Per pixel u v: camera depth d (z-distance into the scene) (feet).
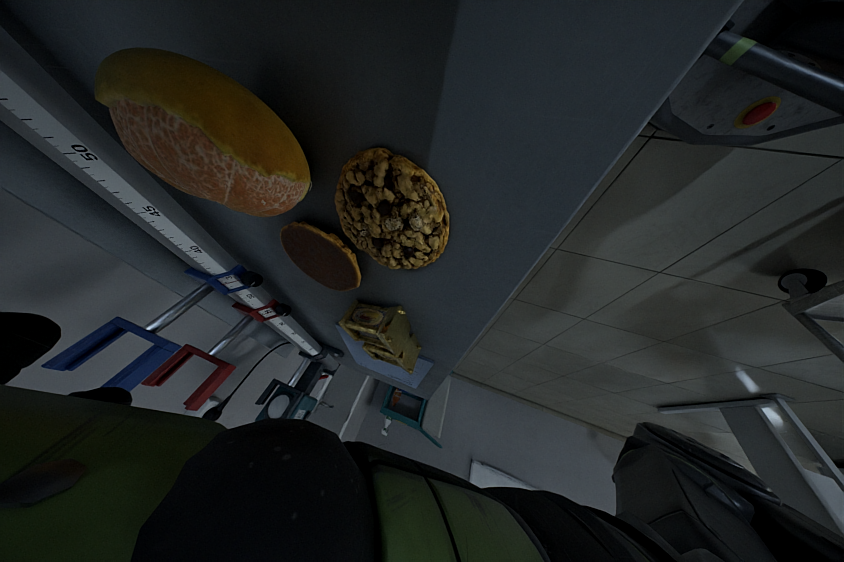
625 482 0.532
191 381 1.631
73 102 0.449
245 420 2.289
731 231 2.235
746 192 1.975
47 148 0.477
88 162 0.497
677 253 2.583
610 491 7.238
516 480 7.143
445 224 0.397
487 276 0.481
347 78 0.283
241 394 2.136
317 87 0.304
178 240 0.698
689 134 1.353
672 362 4.096
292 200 0.360
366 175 0.351
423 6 0.213
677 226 2.370
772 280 2.449
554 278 3.534
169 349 0.687
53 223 0.901
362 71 0.271
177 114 0.221
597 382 5.734
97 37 0.365
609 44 0.192
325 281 0.703
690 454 0.665
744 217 2.115
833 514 3.078
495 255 0.426
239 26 0.281
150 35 0.330
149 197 0.594
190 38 0.313
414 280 0.598
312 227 0.510
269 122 0.279
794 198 1.898
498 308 0.560
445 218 0.381
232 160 0.261
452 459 7.661
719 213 2.158
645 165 2.075
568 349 5.004
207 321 1.619
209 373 1.751
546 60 0.212
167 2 0.288
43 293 0.925
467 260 0.465
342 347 1.698
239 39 0.292
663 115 1.331
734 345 3.307
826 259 2.141
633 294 3.239
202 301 1.473
